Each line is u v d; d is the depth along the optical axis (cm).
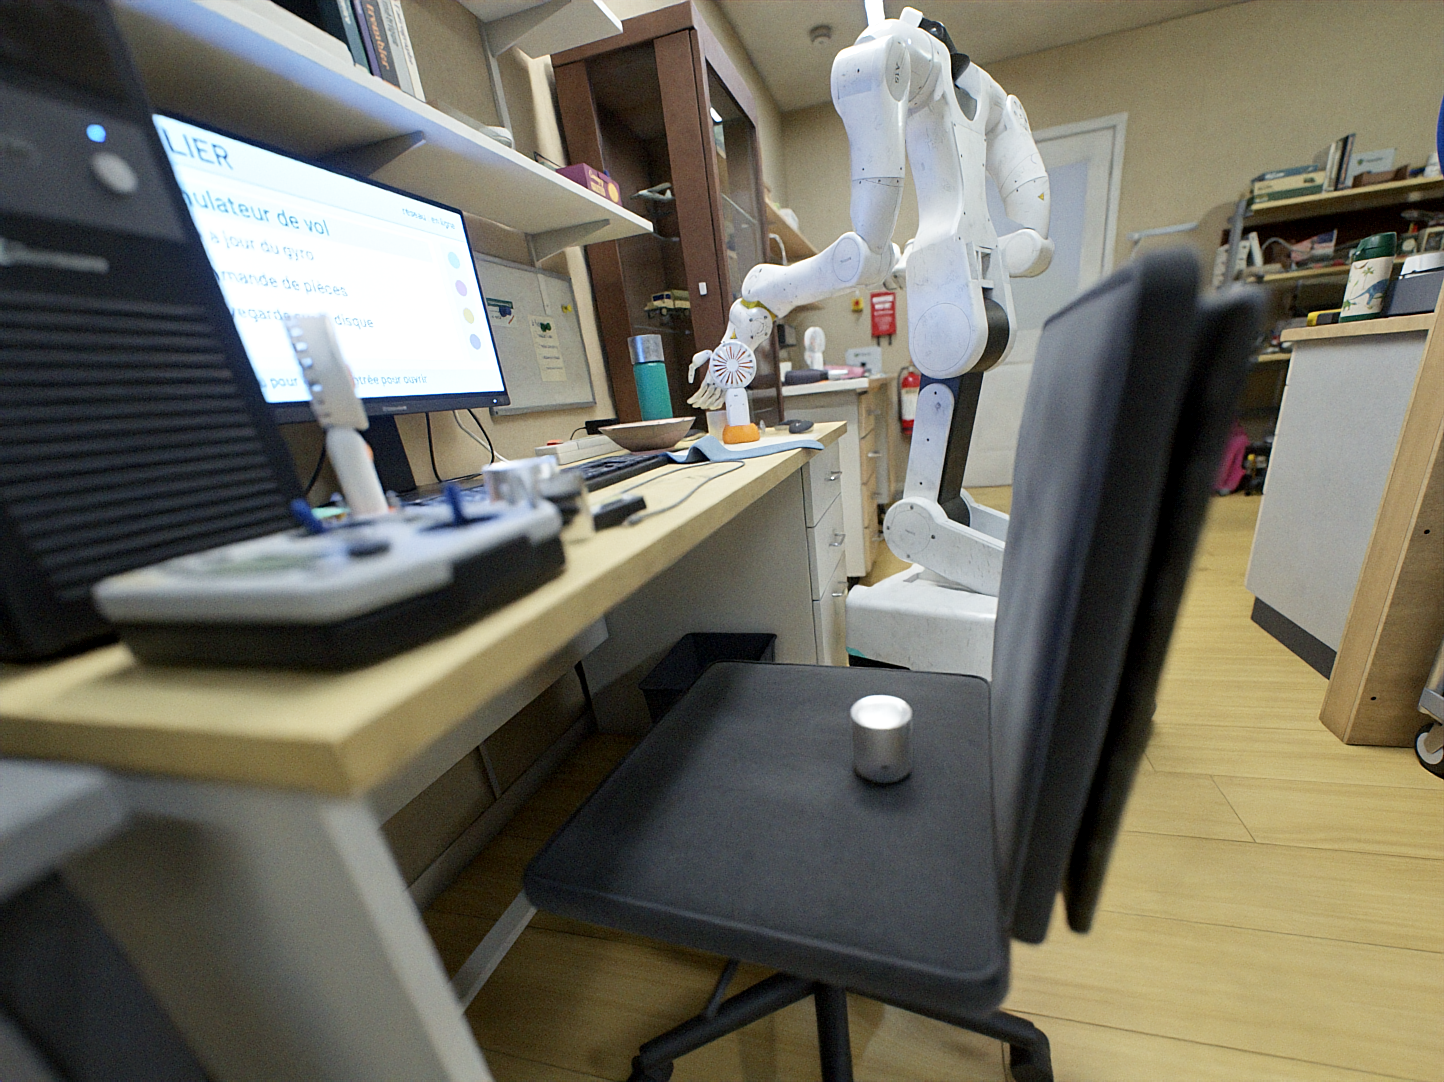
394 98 74.1
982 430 409.7
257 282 64.4
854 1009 82.7
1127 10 296.4
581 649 134.6
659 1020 84.0
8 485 29.7
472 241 119.5
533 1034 83.9
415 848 106.0
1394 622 113.0
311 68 65.5
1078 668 30.6
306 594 24.7
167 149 36.0
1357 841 100.7
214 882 30.2
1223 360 25.1
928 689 75.0
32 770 21.2
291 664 26.6
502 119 126.6
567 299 149.2
